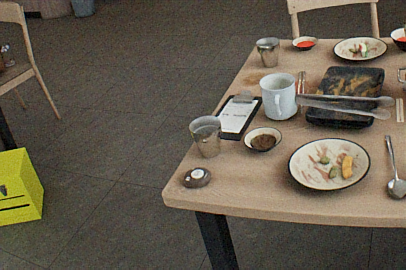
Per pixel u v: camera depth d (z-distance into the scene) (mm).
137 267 1463
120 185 1955
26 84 3165
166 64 3225
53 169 2107
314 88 1198
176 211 1756
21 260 1481
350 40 1414
